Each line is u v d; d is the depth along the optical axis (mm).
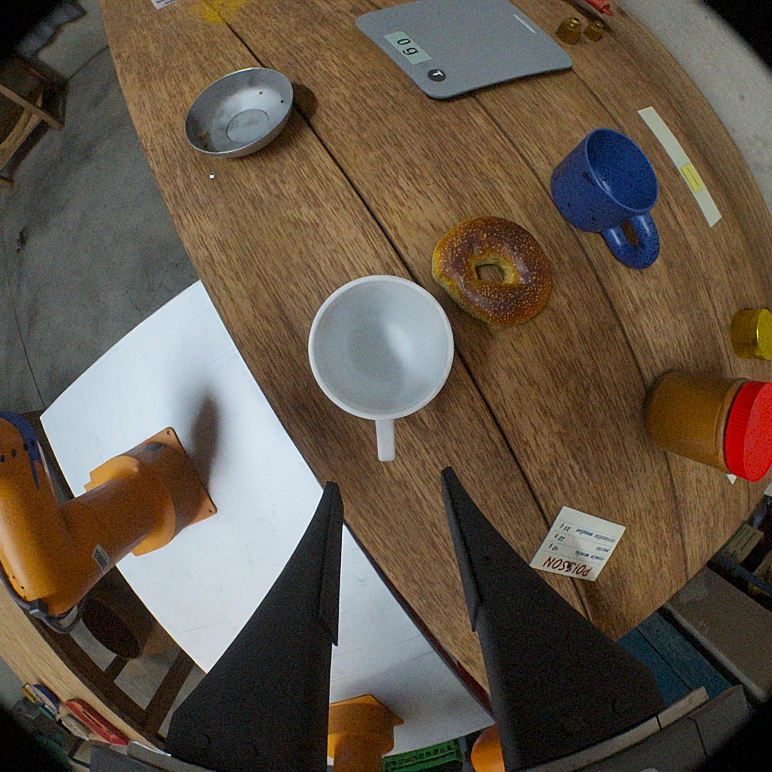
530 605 73
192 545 434
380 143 298
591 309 315
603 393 322
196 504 412
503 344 316
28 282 1107
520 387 319
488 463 325
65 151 1051
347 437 320
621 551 339
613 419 324
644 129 296
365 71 289
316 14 277
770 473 342
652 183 231
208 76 283
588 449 326
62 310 1128
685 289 314
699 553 347
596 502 332
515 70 273
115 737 470
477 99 295
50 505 191
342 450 321
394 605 446
